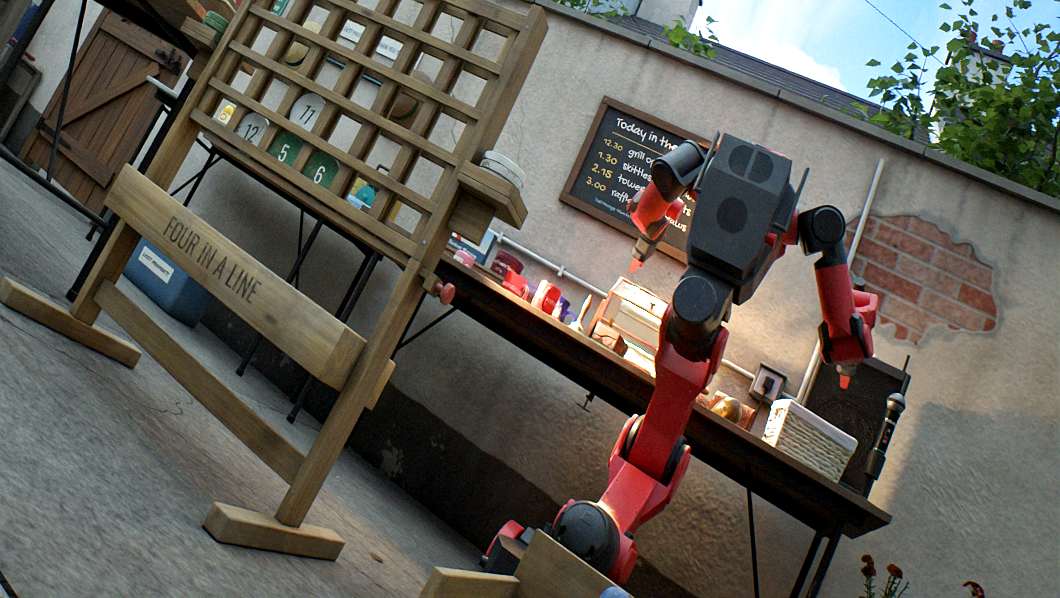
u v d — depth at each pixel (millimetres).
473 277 2749
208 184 4484
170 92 3925
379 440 3424
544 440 3086
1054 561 2057
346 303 3644
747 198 1983
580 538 1697
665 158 2253
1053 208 2427
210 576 1031
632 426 2161
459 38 1589
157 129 4843
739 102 3238
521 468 3083
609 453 2940
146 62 5147
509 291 2872
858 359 1895
